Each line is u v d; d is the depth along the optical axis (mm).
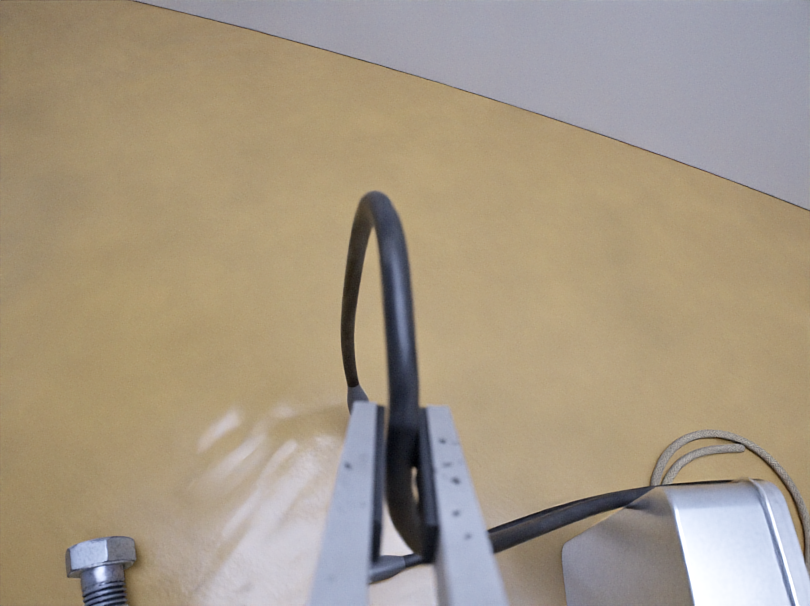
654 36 386
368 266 348
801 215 439
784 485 288
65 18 494
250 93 445
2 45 458
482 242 373
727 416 312
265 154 401
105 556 207
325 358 305
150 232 345
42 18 491
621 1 376
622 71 417
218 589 229
